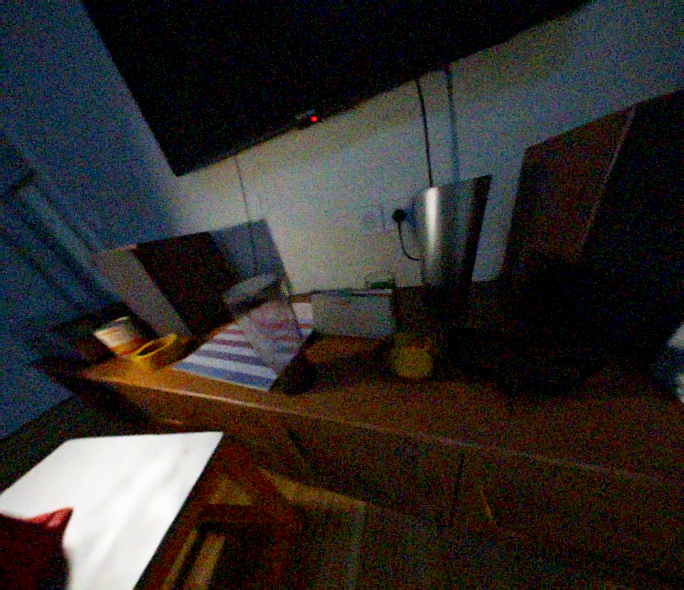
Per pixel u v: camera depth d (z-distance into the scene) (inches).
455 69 14.55
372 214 20.97
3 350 44.95
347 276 26.28
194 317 21.97
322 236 24.30
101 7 16.06
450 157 17.18
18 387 46.34
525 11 10.90
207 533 22.94
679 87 12.08
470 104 15.24
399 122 16.91
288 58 14.55
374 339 15.46
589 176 8.14
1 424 44.07
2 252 45.74
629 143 6.81
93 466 12.86
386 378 11.87
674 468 6.33
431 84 15.26
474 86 14.72
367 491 15.63
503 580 16.43
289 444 14.77
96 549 9.06
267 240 26.82
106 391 28.84
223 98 17.02
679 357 7.90
